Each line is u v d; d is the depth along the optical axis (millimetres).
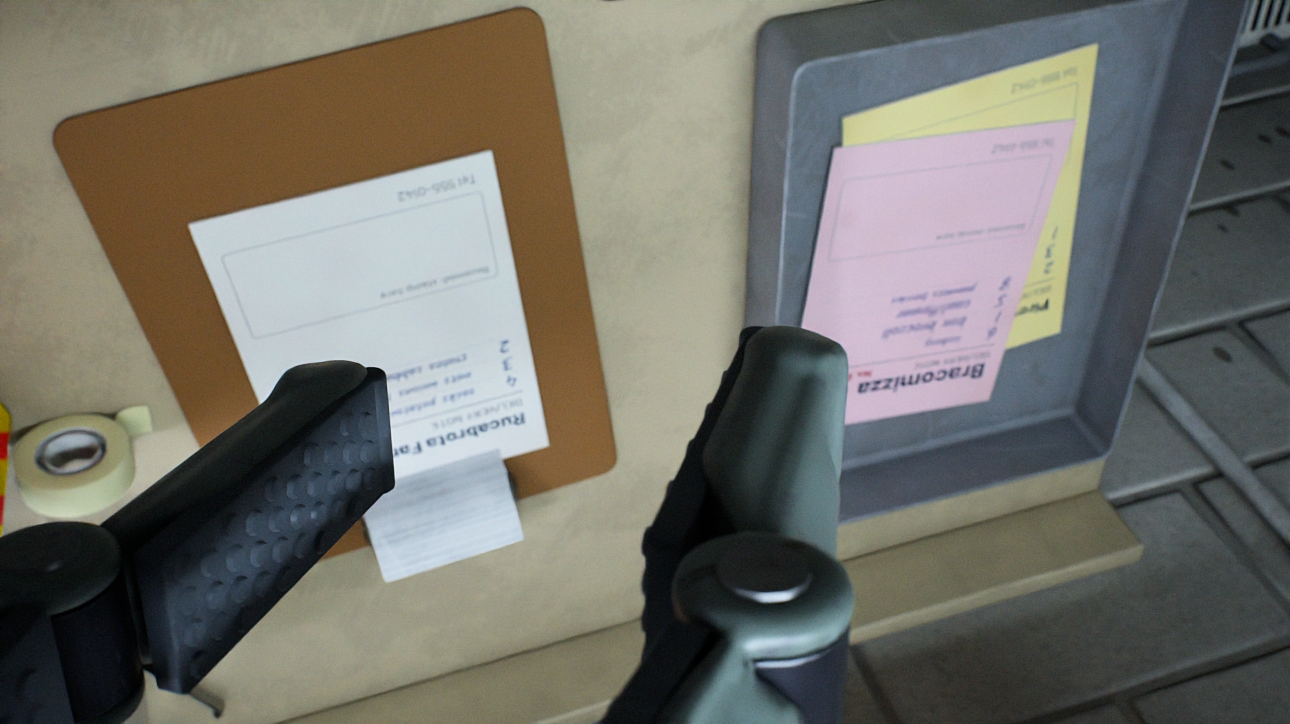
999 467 868
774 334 149
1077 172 761
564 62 626
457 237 666
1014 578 924
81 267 622
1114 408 854
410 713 875
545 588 871
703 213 709
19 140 575
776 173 657
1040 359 861
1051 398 891
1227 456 996
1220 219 1248
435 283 680
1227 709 859
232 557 145
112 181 596
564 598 883
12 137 573
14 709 122
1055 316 835
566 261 698
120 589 135
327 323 677
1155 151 757
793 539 112
